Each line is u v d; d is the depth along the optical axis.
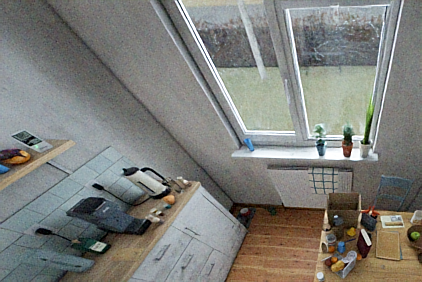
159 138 1.410
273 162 1.669
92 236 1.074
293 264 1.918
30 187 0.857
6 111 0.784
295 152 1.518
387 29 0.894
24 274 0.855
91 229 1.068
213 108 1.259
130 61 1.051
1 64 0.766
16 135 0.759
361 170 1.661
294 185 1.835
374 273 1.067
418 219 1.179
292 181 1.779
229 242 1.815
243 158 1.528
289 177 1.735
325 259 1.035
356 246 1.173
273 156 1.495
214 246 1.604
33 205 0.865
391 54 0.962
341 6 0.828
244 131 1.484
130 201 1.248
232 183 2.011
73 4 0.862
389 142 1.375
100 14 0.885
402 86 1.042
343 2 0.817
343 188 1.806
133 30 0.927
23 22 0.808
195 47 1.013
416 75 0.990
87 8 0.870
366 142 1.344
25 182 0.843
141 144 1.293
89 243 0.975
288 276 1.844
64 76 0.932
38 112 0.863
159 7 0.873
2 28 0.762
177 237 1.246
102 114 1.082
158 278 1.139
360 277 1.056
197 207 1.400
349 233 1.196
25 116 0.830
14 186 0.816
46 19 0.866
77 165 0.999
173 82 1.132
